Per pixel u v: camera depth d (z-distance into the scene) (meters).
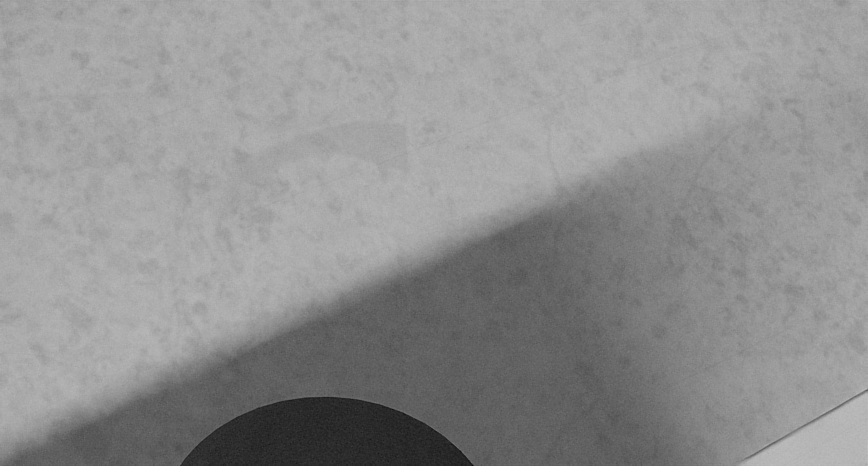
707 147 0.630
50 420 0.528
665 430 0.576
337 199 0.584
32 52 0.580
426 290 0.577
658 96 0.634
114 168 0.569
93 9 0.593
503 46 0.627
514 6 0.636
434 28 0.623
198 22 0.601
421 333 0.570
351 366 0.559
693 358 0.591
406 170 0.595
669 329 0.593
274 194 0.579
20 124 0.568
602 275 0.596
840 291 0.617
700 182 0.622
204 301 0.557
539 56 0.629
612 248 0.602
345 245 0.577
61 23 0.588
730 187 0.624
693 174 0.623
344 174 0.589
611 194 0.611
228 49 0.599
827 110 0.650
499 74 0.621
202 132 0.583
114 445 0.529
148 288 0.554
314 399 0.057
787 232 0.622
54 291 0.546
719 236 0.614
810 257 0.620
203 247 0.565
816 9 0.670
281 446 0.052
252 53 0.601
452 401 0.563
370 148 0.596
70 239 0.555
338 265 0.574
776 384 0.594
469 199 0.596
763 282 0.611
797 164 0.636
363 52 0.612
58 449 0.525
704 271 0.607
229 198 0.575
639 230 0.607
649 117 0.629
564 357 0.579
